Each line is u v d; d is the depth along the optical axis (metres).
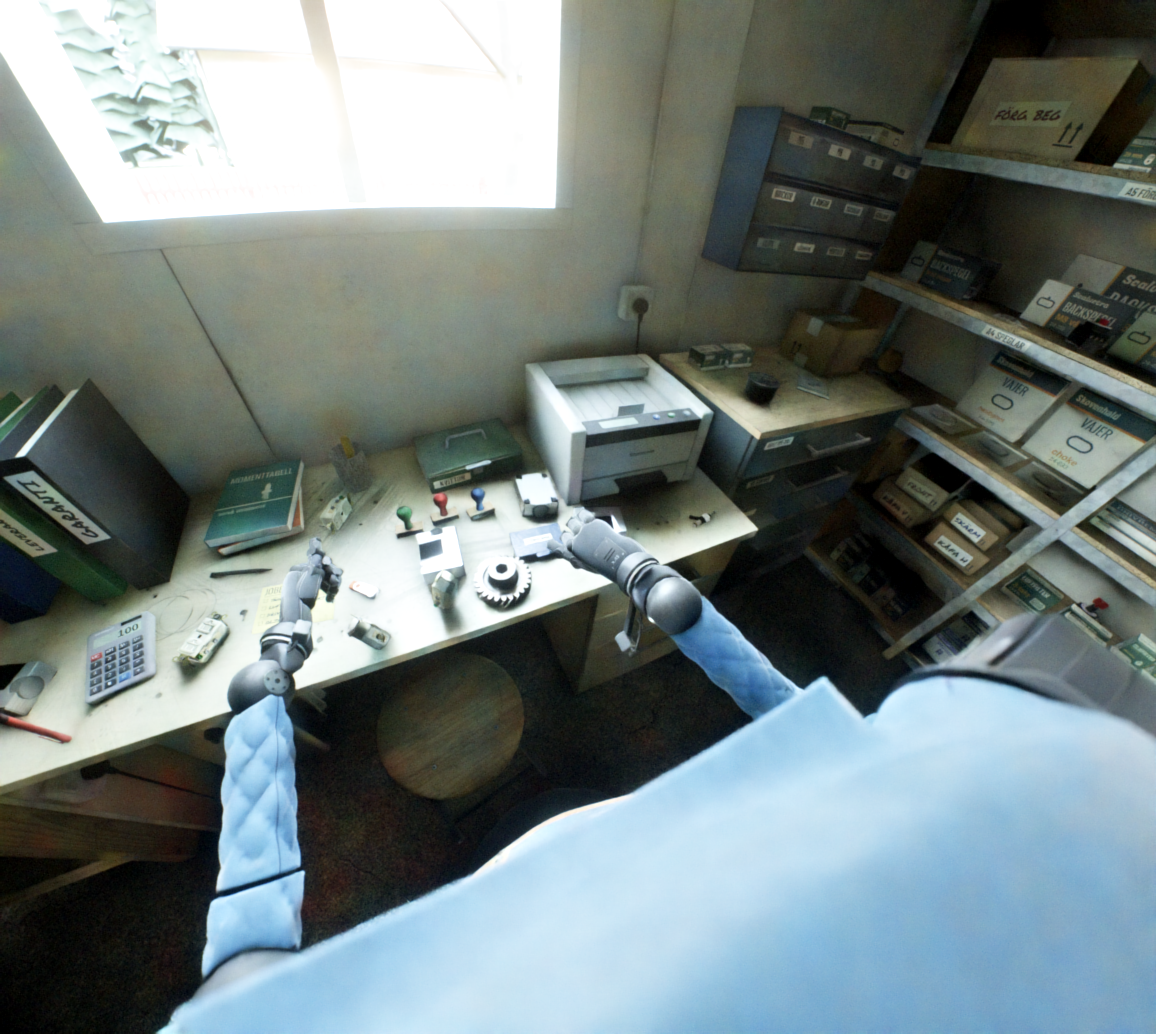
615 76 0.661
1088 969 0.062
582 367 0.980
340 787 1.089
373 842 1.007
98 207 0.497
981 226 1.182
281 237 0.626
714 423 1.071
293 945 0.299
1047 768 0.094
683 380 1.135
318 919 0.876
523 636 1.506
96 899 0.826
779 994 0.062
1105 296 0.906
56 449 0.504
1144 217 0.857
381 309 0.791
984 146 0.894
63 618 0.607
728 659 0.456
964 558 1.242
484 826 1.069
